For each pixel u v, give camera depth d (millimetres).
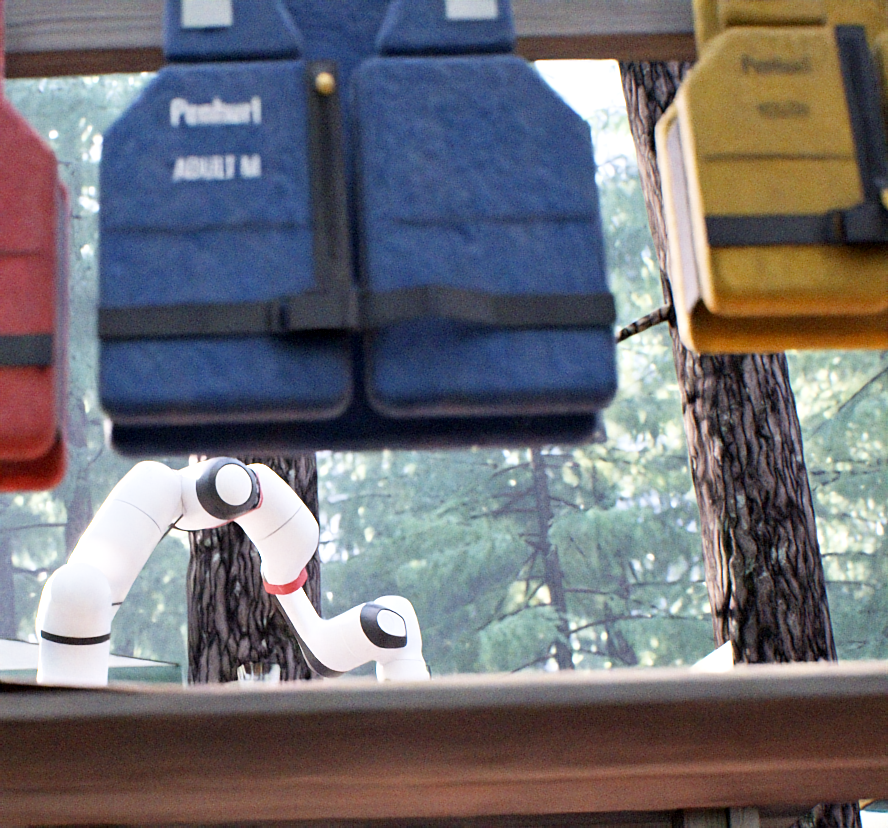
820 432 16951
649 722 1098
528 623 17650
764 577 4472
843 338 1280
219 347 1204
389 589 24864
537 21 1430
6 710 1077
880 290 1205
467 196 1230
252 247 1225
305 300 1197
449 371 1191
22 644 6562
